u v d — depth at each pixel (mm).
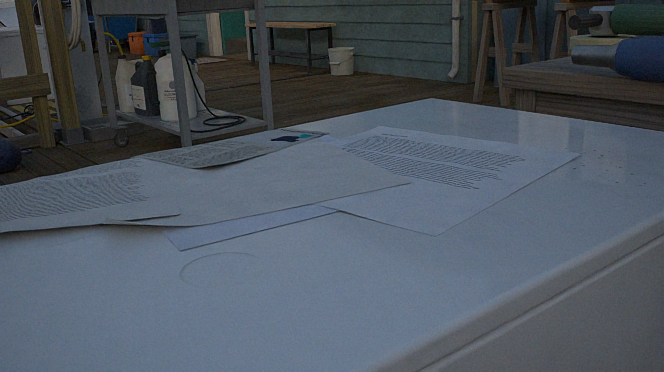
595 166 645
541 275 418
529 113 910
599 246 458
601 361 496
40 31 5223
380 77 5604
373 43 5820
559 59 1326
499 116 900
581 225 495
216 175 675
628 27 1373
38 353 353
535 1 4225
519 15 4271
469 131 820
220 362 337
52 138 3595
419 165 673
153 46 3113
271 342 354
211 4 2731
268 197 596
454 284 411
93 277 448
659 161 651
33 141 3603
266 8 7071
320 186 617
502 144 737
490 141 753
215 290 420
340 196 585
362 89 5009
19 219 565
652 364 564
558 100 1182
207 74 6446
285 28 6860
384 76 5652
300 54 6397
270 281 429
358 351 341
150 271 453
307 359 336
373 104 4364
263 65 2907
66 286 436
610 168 636
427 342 353
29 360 347
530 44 4236
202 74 6460
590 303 464
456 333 367
